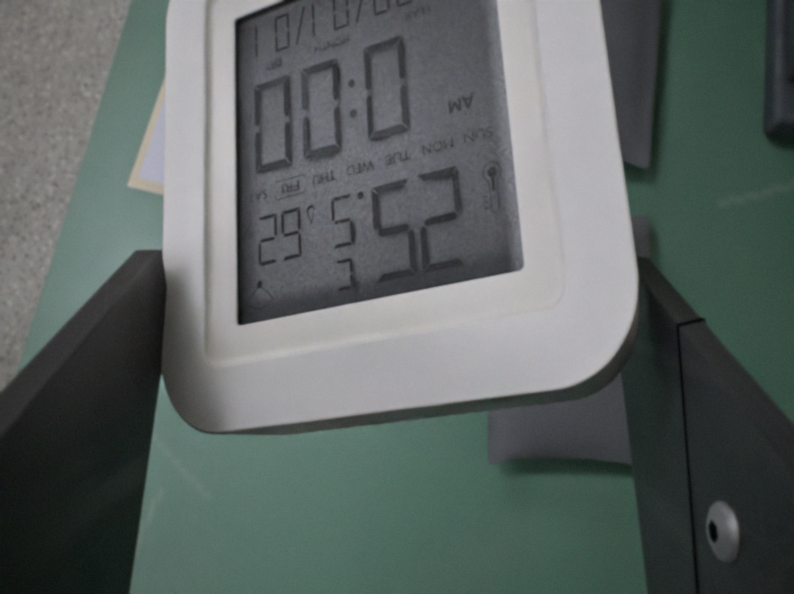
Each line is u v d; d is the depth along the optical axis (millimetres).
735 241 344
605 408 305
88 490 80
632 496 318
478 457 333
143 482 98
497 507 325
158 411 363
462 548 323
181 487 350
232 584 333
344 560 329
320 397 93
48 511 71
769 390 322
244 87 112
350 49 105
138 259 101
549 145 86
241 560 336
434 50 99
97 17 1547
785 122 337
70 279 393
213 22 115
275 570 332
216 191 108
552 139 86
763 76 366
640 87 353
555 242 85
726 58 372
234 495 345
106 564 86
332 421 96
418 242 94
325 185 102
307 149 104
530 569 316
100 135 418
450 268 92
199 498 347
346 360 92
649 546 95
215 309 104
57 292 392
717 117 364
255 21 114
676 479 86
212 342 103
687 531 83
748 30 375
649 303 96
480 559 320
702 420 79
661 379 91
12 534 64
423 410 92
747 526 69
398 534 329
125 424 91
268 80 110
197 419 100
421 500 331
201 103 111
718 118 363
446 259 92
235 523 341
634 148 347
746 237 344
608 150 83
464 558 321
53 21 1563
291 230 103
